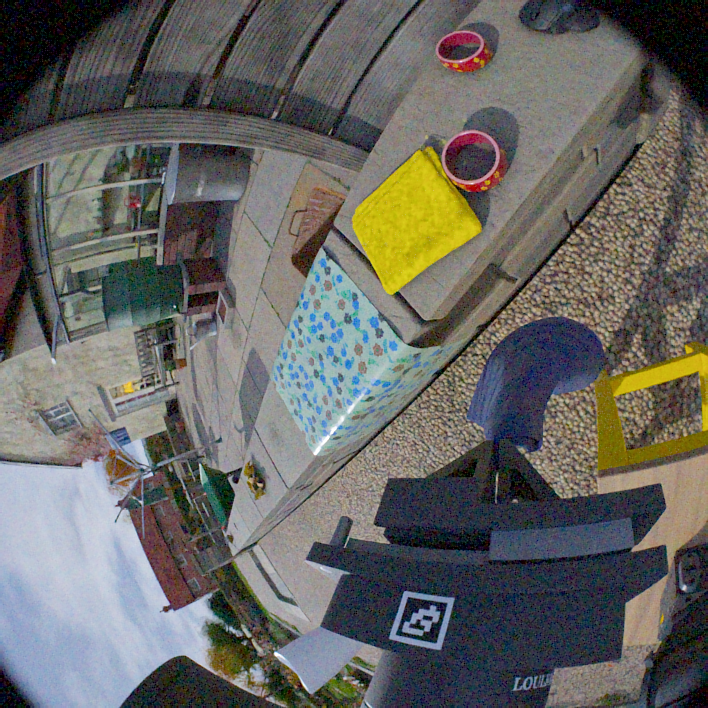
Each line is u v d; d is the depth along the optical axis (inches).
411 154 11.73
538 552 2.03
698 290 10.05
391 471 46.91
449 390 34.99
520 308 25.63
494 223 10.38
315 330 21.82
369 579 2.68
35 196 42.63
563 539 1.98
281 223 56.63
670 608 3.32
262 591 239.93
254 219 64.93
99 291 64.97
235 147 63.57
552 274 21.95
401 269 13.99
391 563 2.61
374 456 49.03
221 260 87.60
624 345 18.22
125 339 171.54
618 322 18.16
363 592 2.59
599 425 11.52
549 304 23.18
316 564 3.02
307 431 26.79
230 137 9.67
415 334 15.68
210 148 58.53
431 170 10.72
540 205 12.54
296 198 50.88
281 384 28.06
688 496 4.66
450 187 10.61
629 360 18.12
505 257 16.73
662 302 13.85
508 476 3.76
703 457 4.16
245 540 77.40
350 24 5.78
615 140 8.15
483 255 11.81
